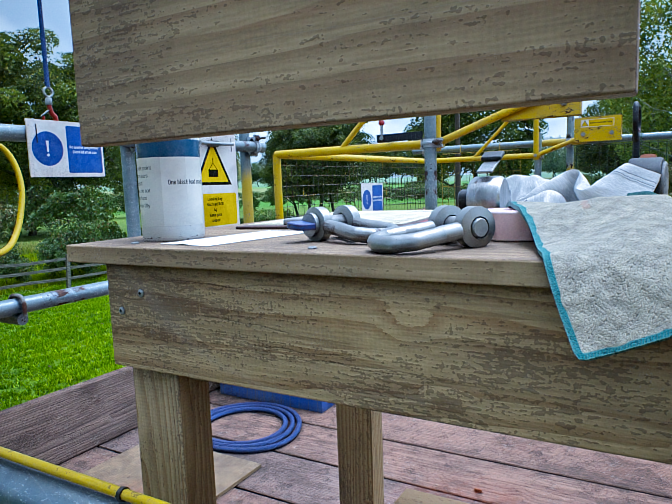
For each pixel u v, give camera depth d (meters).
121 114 0.441
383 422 2.078
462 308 0.414
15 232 0.869
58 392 1.852
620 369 0.367
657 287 0.324
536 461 1.753
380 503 1.039
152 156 0.586
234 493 1.633
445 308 0.420
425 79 0.319
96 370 10.935
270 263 0.474
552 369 0.388
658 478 1.631
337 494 1.609
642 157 0.646
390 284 0.440
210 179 2.372
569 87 0.284
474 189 0.589
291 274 0.484
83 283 21.656
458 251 0.429
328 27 0.345
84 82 0.456
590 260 0.350
